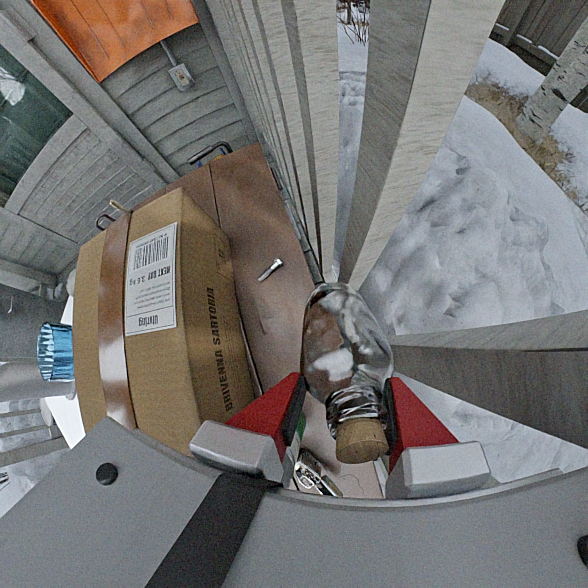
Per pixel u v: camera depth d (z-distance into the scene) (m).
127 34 0.243
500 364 0.052
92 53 0.237
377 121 0.076
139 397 0.147
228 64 0.543
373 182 0.110
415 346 0.133
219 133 0.880
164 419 0.139
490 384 0.058
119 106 0.503
